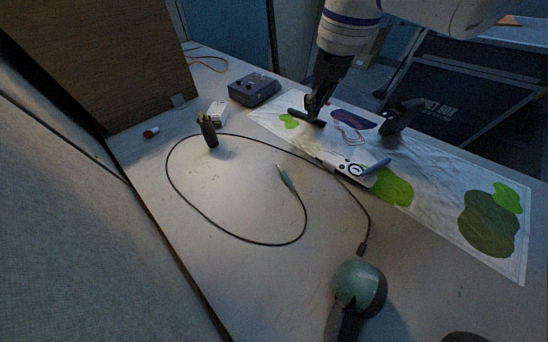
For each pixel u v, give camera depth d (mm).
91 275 125
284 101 541
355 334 216
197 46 872
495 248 271
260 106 530
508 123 1590
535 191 330
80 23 319
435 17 180
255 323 224
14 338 70
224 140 440
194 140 443
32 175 149
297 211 318
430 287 243
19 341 71
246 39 1188
